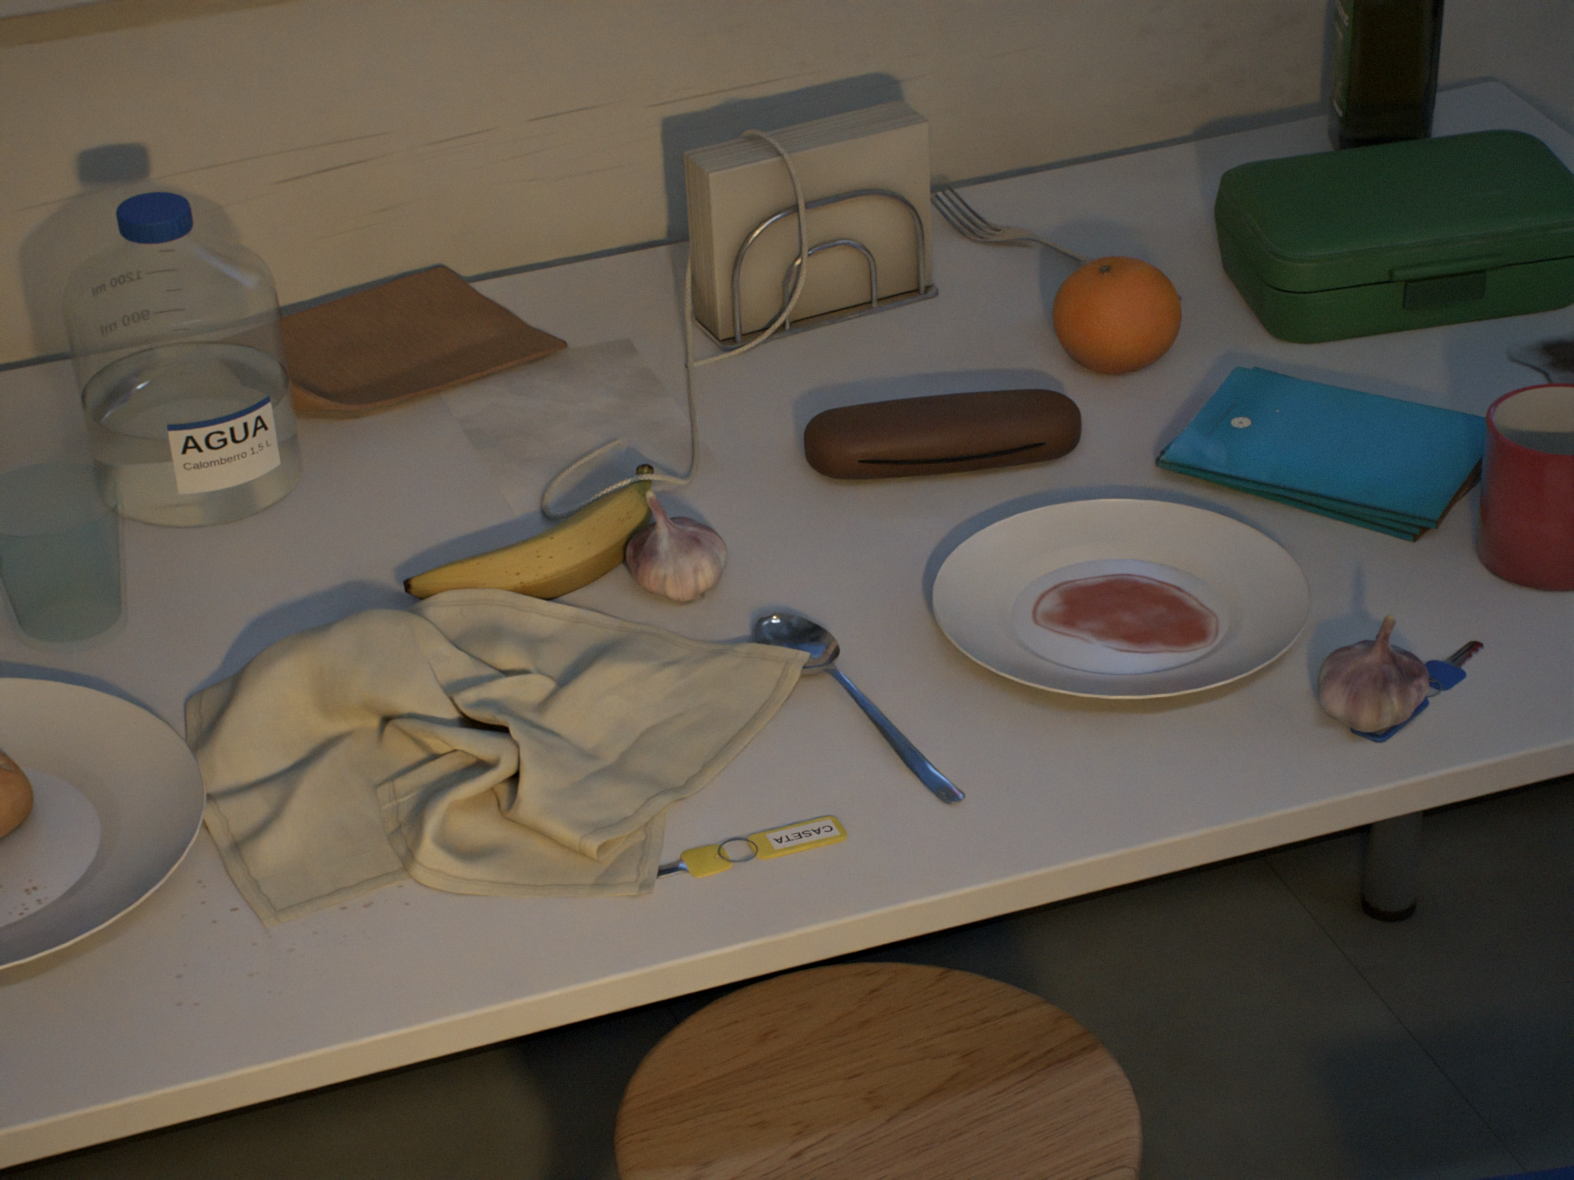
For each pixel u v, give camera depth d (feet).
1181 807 5.865
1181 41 7.877
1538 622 6.281
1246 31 7.921
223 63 7.123
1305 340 7.119
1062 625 6.289
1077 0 7.722
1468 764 5.940
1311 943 9.147
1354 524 6.563
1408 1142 8.514
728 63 7.515
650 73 7.465
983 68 7.740
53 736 6.073
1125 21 7.796
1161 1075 8.741
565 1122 8.675
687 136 7.583
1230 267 7.316
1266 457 6.645
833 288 7.266
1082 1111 6.561
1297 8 7.932
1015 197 7.722
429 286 7.443
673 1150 6.512
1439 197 7.139
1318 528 6.564
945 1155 6.484
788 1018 6.812
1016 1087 6.629
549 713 6.116
